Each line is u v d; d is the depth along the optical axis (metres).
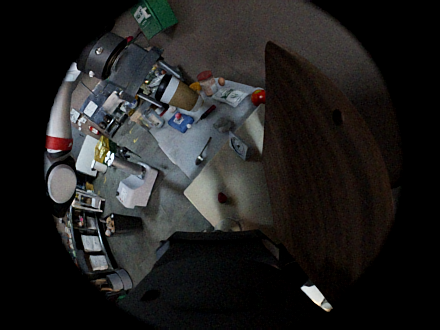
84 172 1.943
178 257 0.060
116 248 1.313
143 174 1.480
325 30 0.139
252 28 0.303
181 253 0.066
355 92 0.228
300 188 0.084
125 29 0.575
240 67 0.559
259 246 0.076
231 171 0.327
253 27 0.296
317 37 0.184
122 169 1.102
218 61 0.610
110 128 2.783
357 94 0.225
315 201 0.060
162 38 0.613
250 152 0.331
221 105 0.555
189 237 0.093
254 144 0.339
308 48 0.246
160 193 1.473
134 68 0.131
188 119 0.536
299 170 0.082
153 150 1.840
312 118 0.051
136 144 2.101
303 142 0.068
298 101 0.060
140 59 0.127
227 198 0.301
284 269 0.176
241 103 0.525
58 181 0.069
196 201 0.320
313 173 0.061
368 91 0.174
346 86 0.245
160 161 1.691
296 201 0.095
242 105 0.518
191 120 0.540
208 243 0.086
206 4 0.247
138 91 0.170
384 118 0.164
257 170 0.308
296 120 0.070
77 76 0.071
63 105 0.062
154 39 0.659
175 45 0.647
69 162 0.099
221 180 0.325
